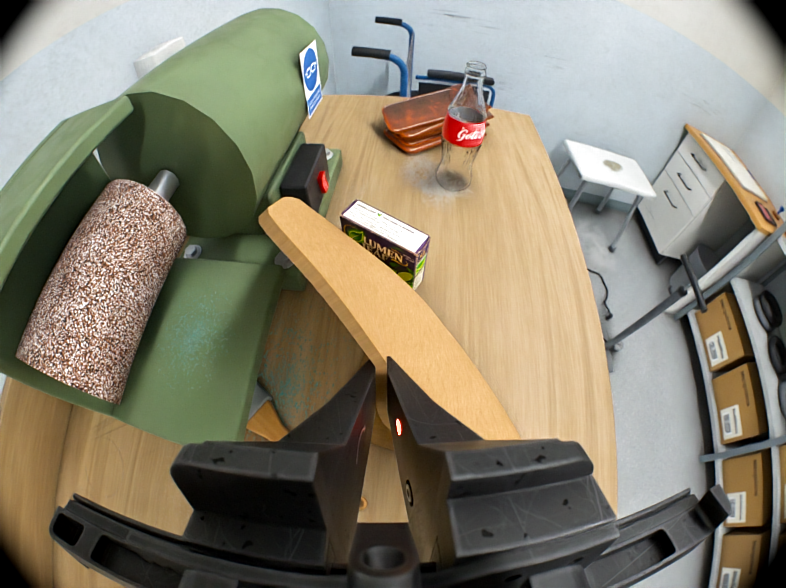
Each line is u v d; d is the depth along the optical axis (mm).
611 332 1286
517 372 288
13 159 144
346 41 1100
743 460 685
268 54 198
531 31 952
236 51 175
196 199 211
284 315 313
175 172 186
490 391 207
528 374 287
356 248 208
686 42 712
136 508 200
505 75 1163
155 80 135
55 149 91
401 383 99
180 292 238
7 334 92
